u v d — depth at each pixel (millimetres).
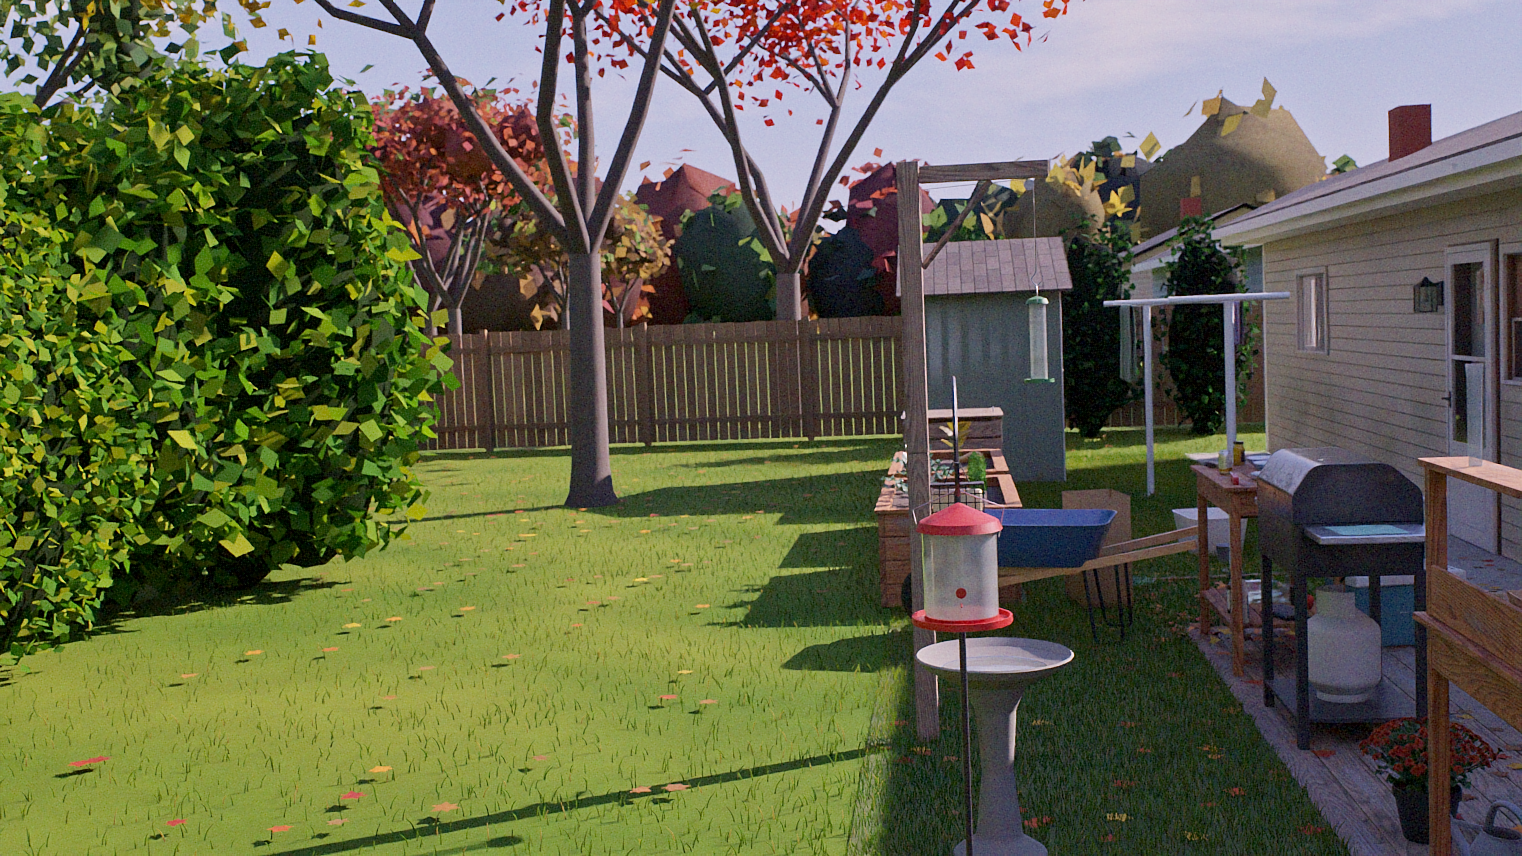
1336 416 14576
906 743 6295
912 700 6926
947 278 15765
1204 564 8184
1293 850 4956
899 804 5592
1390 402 12767
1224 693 6889
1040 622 8573
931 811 5465
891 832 5222
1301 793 5440
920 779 5816
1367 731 6276
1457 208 10932
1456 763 4879
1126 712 6719
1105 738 6330
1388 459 12883
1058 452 15574
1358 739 6168
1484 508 10442
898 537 9318
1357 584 7690
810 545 12008
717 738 6564
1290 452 6496
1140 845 5041
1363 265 13449
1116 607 8894
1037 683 7272
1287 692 6476
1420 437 11981
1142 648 7769
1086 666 7534
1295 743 6130
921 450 6294
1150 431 14248
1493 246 10163
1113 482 15288
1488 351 10258
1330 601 6271
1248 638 8051
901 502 10230
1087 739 6289
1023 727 6549
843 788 5772
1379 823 5180
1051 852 4983
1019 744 6296
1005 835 4882
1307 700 6040
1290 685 6590
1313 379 15449
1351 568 5983
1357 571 5981
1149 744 6195
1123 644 8065
